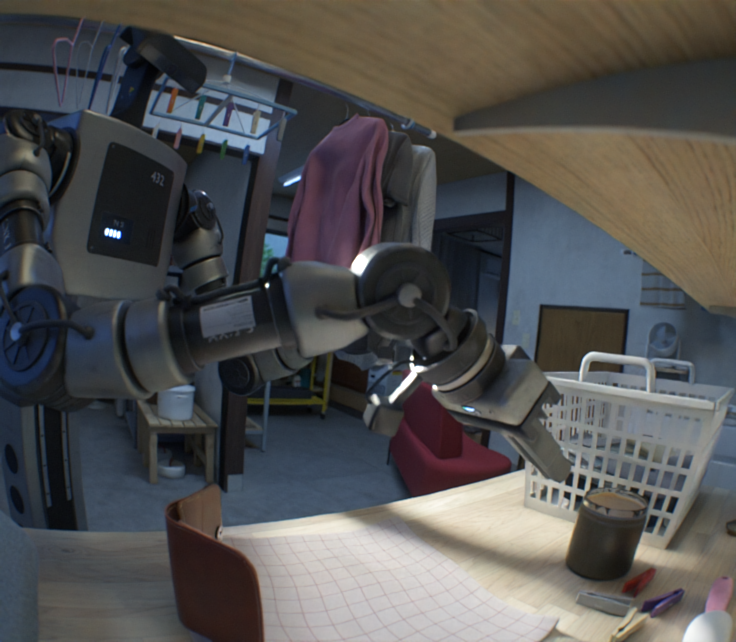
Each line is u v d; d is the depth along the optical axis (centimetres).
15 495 58.1
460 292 735.2
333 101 277.0
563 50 12.4
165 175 65.9
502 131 17.6
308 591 37.3
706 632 20.0
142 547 38.3
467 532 55.0
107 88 183.1
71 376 28.0
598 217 31.2
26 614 13.9
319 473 308.1
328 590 38.0
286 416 476.7
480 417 36.6
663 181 21.2
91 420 321.9
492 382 33.6
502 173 371.3
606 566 39.8
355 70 16.3
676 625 27.7
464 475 216.0
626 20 9.6
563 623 32.5
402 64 15.4
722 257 32.9
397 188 117.0
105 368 27.9
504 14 11.2
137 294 63.8
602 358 54.9
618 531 39.8
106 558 33.8
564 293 315.7
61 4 9.3
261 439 339.0
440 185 434.6
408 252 30.3
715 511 55.8
